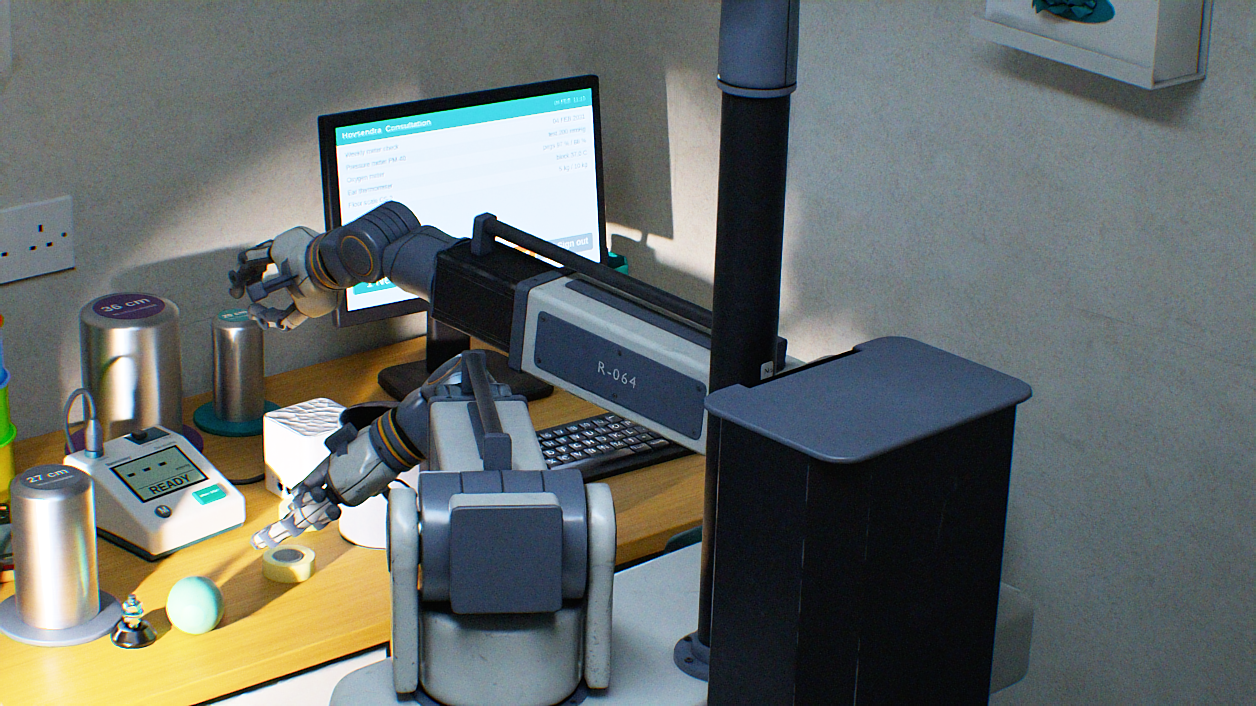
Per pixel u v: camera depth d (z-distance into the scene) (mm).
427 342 3441
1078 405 3144
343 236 2658
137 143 3256
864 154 3327
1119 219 3035
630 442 3265
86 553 2771
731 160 2099
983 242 3205
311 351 3524
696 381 2403
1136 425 3081
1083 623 3211
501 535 2108
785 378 2106
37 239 3195
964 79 3171
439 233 2626
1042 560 3242
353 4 3401
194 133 3305
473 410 2399
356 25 3413
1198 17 2869
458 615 2168
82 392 3000
